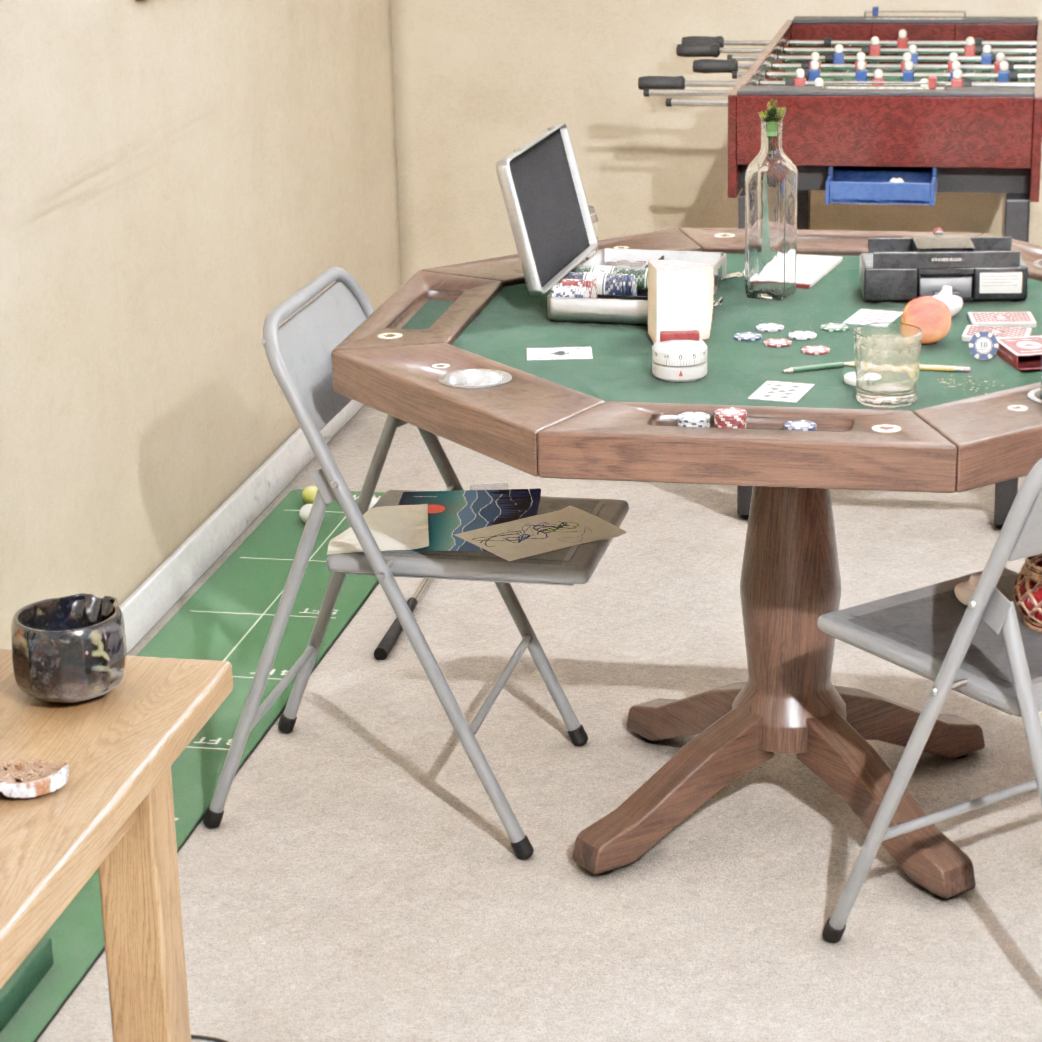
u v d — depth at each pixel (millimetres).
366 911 3507
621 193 6183
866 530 5034
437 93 6195
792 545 3591
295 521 5155
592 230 3879
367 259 6034
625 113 6119
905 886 3542
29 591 4053
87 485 4286
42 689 2251
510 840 3713
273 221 5275
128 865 2344
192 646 4488
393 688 4292
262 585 4788
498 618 4604
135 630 4508
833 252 3977
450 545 3651
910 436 2977
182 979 2425
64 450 4177
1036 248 3944
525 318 3624
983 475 2971
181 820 3792
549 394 3192
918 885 3544
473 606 4668
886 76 5248
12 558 3979
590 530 3703
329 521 5150
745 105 4818
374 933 3444
